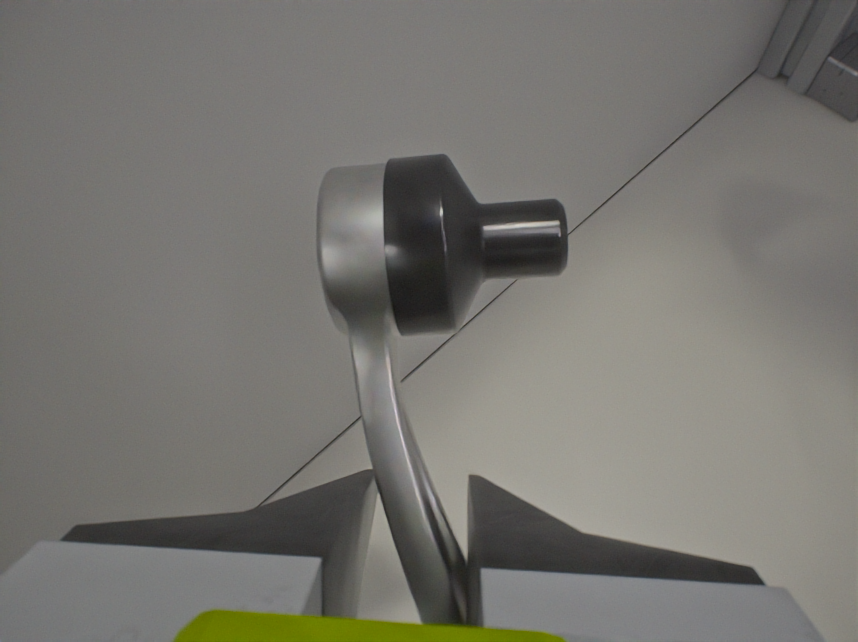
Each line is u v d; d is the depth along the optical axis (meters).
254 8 0.170
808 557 0.355
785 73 0.503
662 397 0.401
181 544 0.091
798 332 0.413
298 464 0.391
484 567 0.088
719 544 0.361
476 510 0.114
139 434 0.258
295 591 0.078
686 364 0.409
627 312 0.428
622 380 0.407
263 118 0.196
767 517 0.366
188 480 0.310
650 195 0.467
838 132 0.479
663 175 0.474
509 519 0.109
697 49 0.400
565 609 0.077
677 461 0.383
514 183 0.345
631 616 0.076
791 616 0.077
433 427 0.403
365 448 0.400
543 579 0.082
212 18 0.163
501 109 0.287
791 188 0.460
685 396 0.400
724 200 0.460
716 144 0.482
